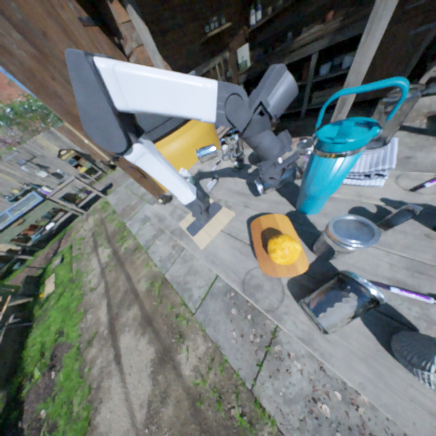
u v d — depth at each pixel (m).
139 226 2.096
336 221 0.229
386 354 0.204
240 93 0.196
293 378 0.668
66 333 1.390
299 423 0.589
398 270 0.251
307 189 0.305
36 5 0.817
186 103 0.203
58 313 1.605
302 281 0.297
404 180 0.342
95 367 1.070
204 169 0.808
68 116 0.972
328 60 1.704
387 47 1.303
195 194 0.384
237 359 0.784
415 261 0.250
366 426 0.530
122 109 0.193
